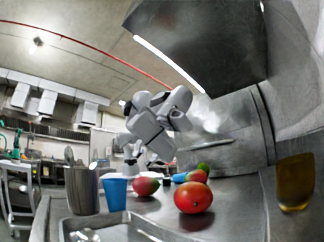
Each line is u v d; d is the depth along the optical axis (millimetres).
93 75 3037
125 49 2378
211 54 286
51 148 3296
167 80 3705
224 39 229
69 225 120
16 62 1325
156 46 262
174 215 242
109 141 2525
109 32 1851
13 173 1522
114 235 145
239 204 221
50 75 2472
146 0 143
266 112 531
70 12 1107
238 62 303
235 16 159
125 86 3802
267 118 521
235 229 127
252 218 138
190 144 824
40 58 1750
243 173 532
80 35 1699
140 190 401
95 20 1490
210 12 164
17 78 1622
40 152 2817
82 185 227
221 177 617
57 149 3489
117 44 2198
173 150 398
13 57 1117
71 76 2828
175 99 395
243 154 561
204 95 813
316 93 75
